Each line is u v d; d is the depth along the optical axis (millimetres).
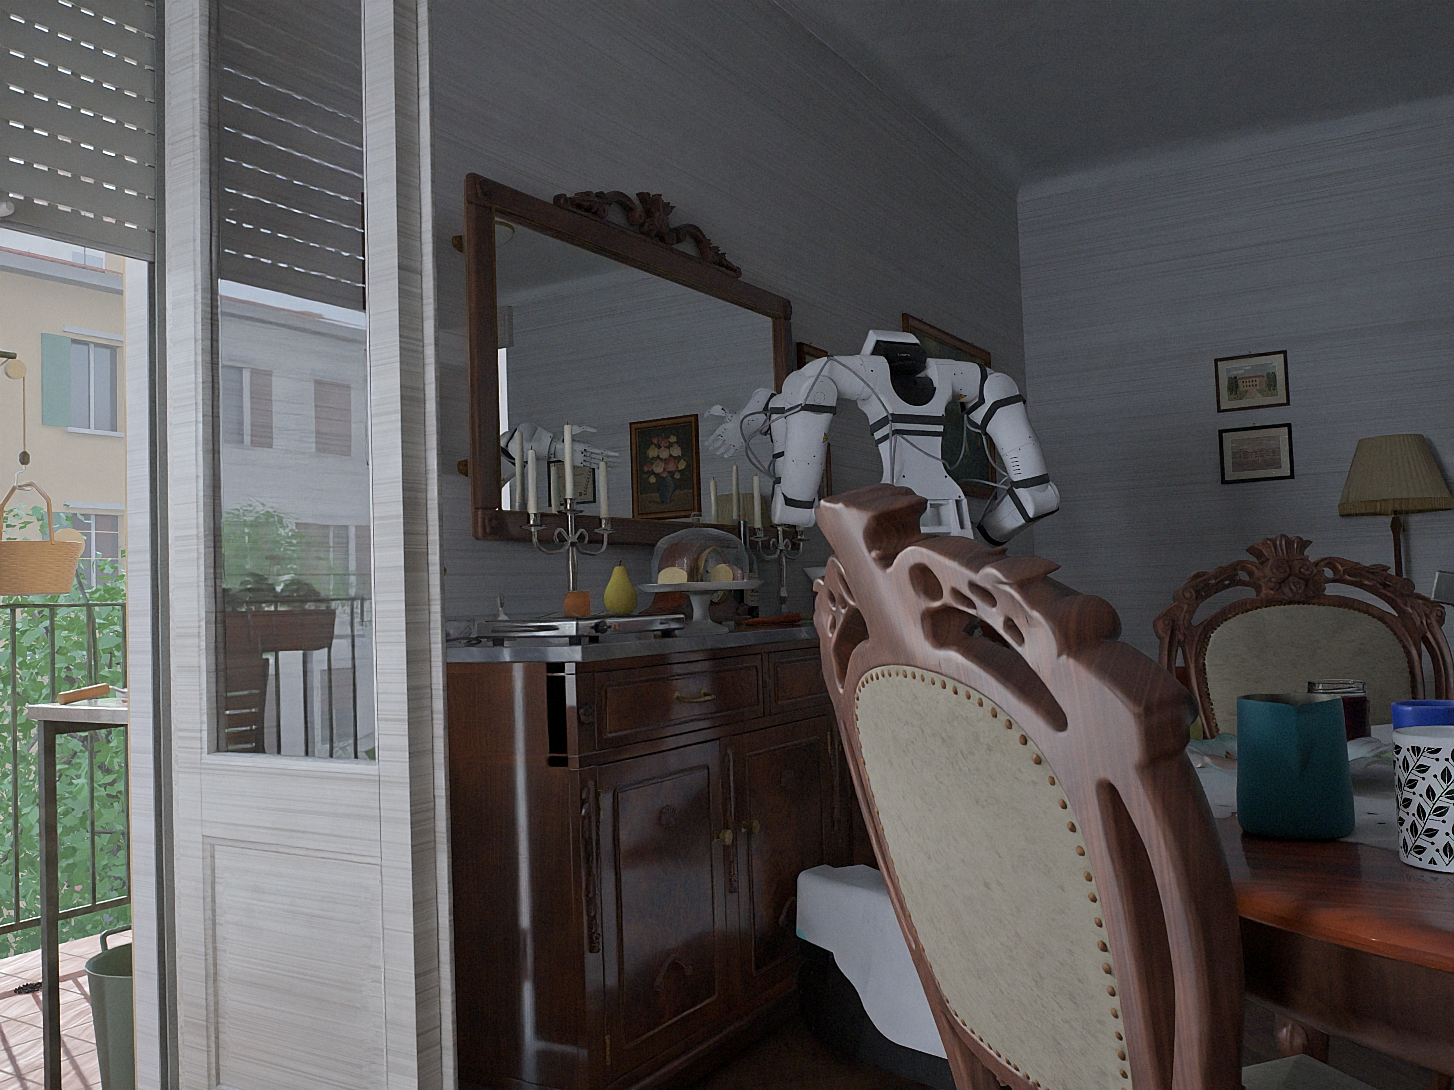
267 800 1869
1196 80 5008
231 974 1913
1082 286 6024
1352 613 2276
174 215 2030
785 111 4034
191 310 1998
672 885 2345
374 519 1757
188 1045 1962
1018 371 6066
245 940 1897
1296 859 897
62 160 2055
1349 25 4540
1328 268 5438
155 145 2202
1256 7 4377
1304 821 951
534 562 2813
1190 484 5734
